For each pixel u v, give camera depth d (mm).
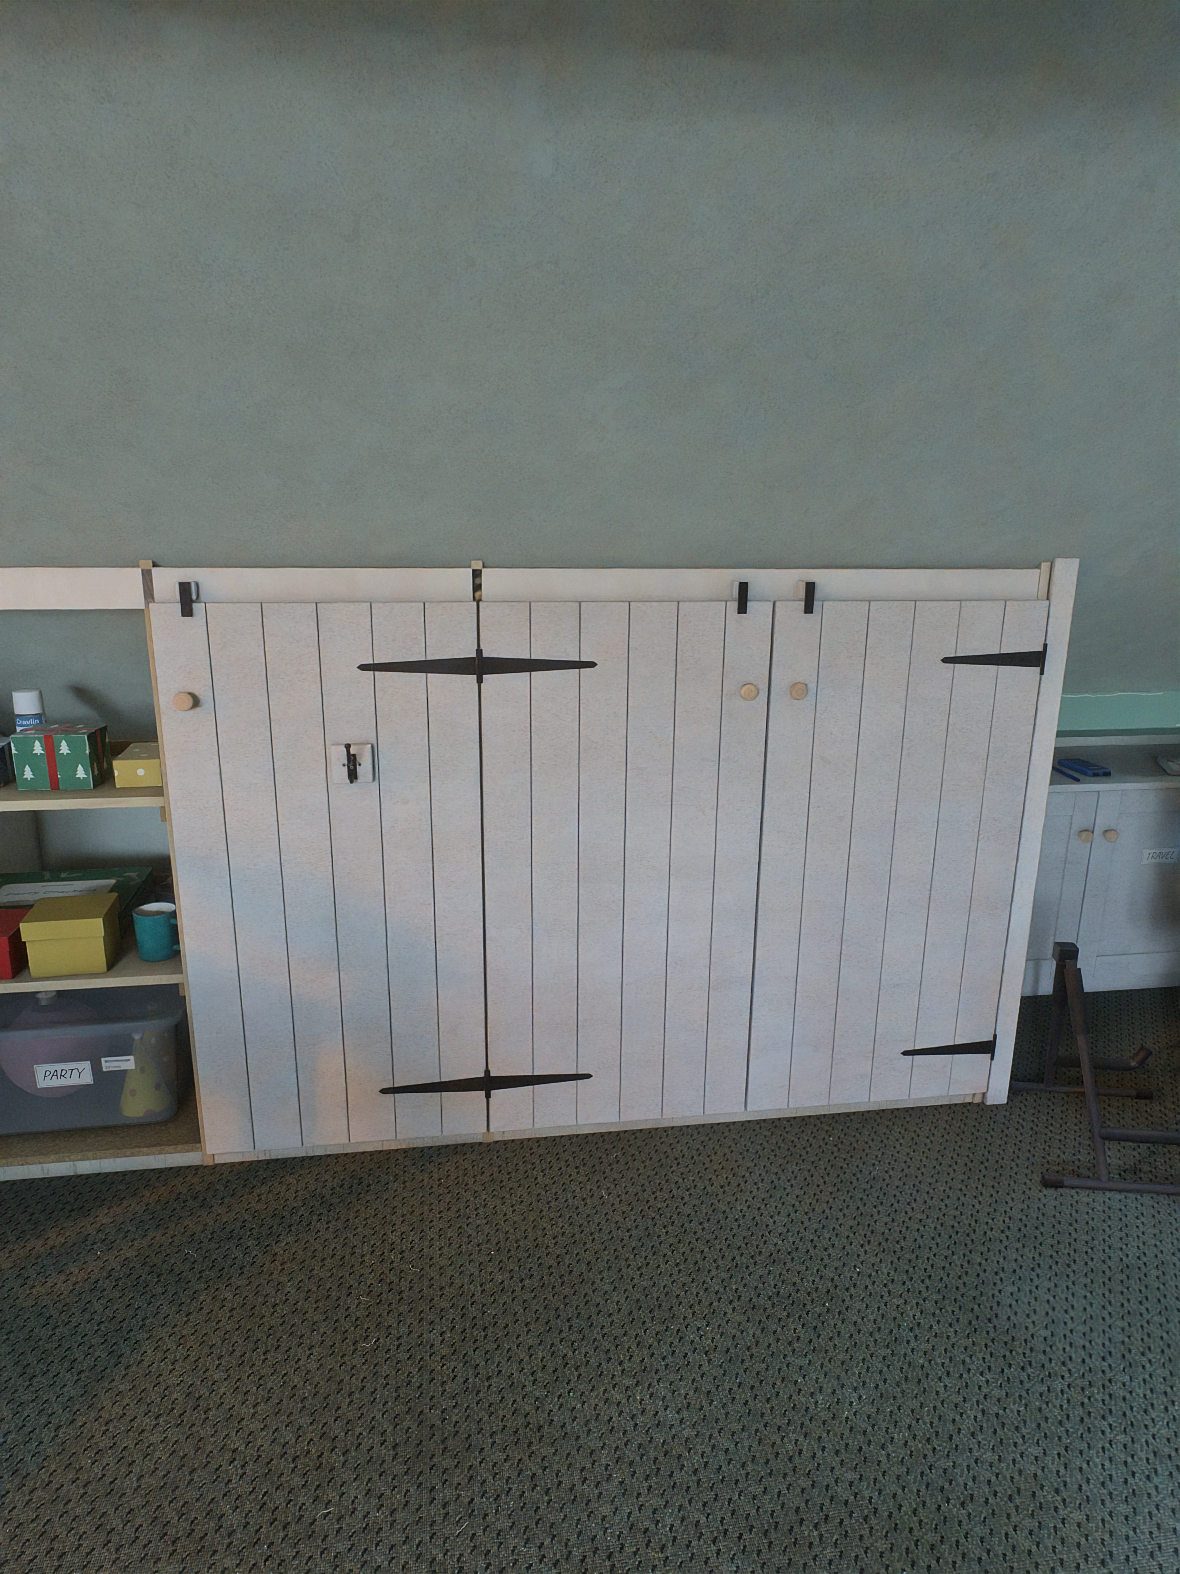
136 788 1850
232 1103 1945
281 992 1900
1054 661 1964
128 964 1931
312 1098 1967
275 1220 1840
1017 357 1367
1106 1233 1829
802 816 1965
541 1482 1350
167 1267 1724
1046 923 2613
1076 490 1695
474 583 1772
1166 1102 2239
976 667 1937
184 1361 1535
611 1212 1870
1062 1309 1653
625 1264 1742
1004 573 1914
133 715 2311
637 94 969
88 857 2589
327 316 1208
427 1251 1767
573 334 1266
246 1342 1571
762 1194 1924
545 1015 1995
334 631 1741
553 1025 2004
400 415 1388
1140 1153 2059
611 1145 2068
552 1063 2026
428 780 1835
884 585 1885
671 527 1713
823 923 2034
